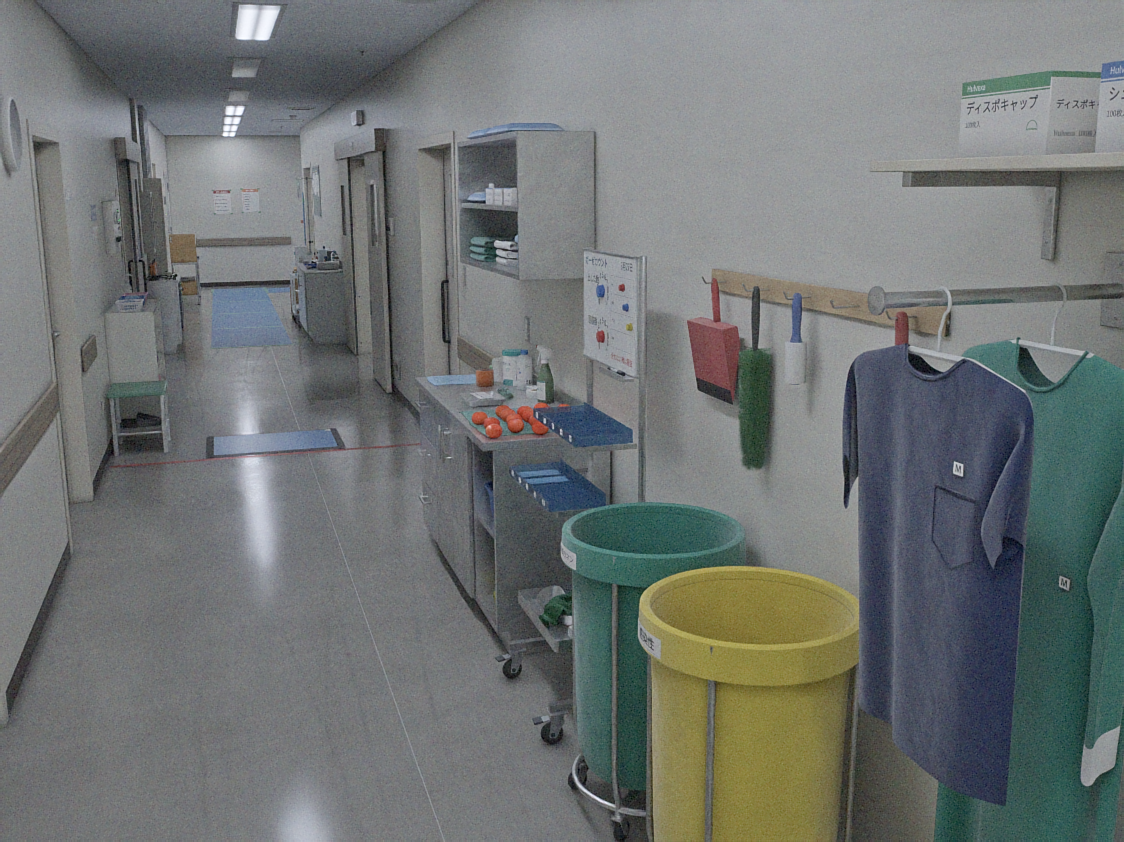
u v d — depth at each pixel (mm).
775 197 2883
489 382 5219
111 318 7834
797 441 2858
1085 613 1718
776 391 2950
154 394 7539
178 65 8684
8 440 4063
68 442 6364
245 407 9200
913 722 1797
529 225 4193
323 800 3288
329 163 13903
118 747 3607
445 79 6781
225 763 3503
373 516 6127
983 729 1658
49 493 5036
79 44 7348
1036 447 1775
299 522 6028
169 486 6777
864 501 1900
